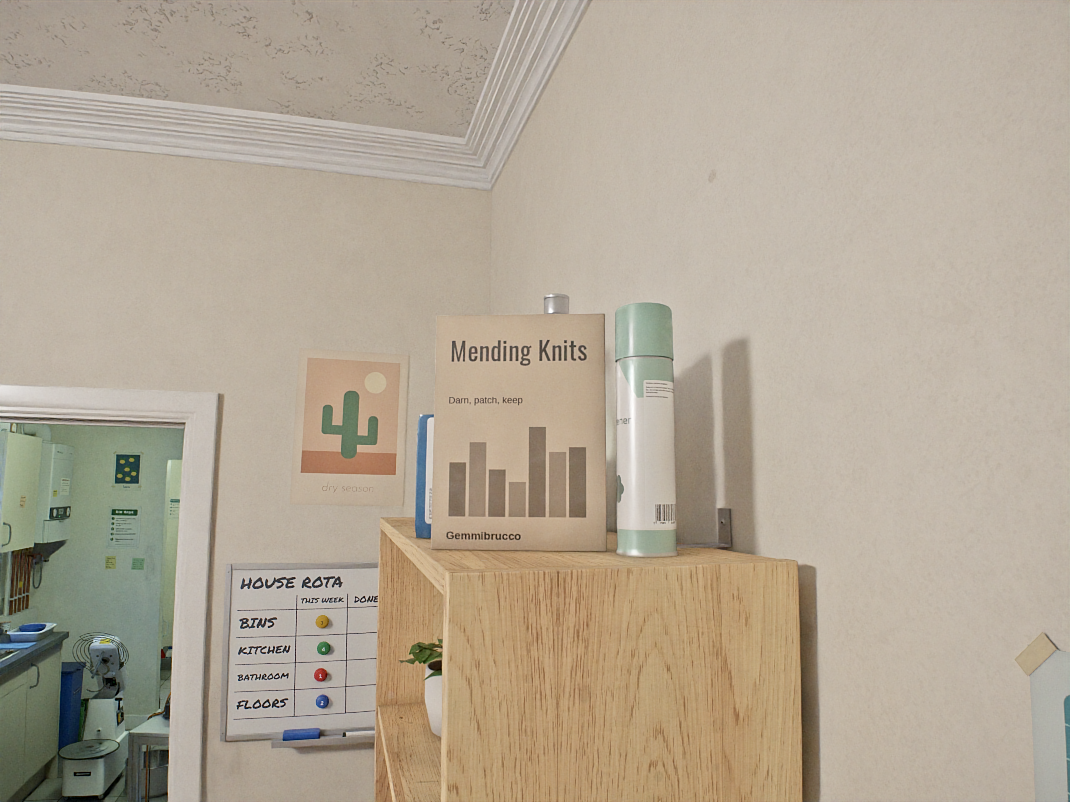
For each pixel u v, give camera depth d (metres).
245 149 1.823
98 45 1.460
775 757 0.538
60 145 1.702
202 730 1.618
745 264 0.703
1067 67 0.373
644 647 0.519
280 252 1.829
